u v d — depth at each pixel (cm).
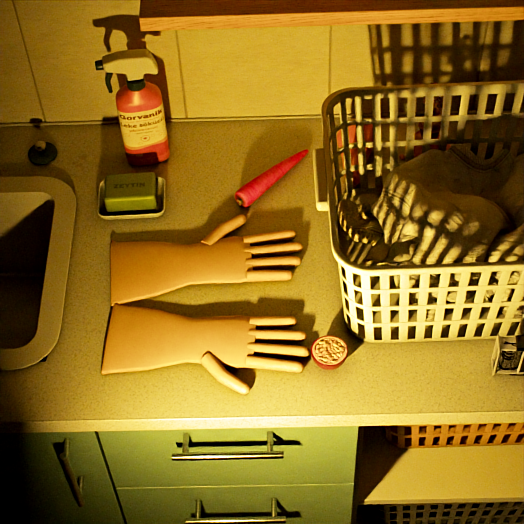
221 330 163.0
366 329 159.3
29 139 191.0
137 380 160.4
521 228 156.5
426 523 220.9
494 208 159.4
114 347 162.9
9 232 189.9
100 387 159.9
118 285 169.9
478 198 160.8
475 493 190.7
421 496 190.7
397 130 170.7
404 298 151.3
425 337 162.8
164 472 175.2
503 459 194.4
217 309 167.6
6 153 189.2
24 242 191.9
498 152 171.7
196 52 180.1
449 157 171.3
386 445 196.9
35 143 186.9
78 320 167.3
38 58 181.0
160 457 171.0
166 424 157.5
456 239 155.2
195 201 181.0
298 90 187.1
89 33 176.8
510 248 155.0
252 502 184.4
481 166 170.0
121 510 188.0
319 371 160.3
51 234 176.6
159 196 181.4
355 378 159.3
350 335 163.9
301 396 157.8
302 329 164.9
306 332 164.5
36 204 184.6
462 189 171.5
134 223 178.6
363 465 194.7
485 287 149.2
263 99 188.8
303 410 156.4
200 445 167.8
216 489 180.3
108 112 191.2
